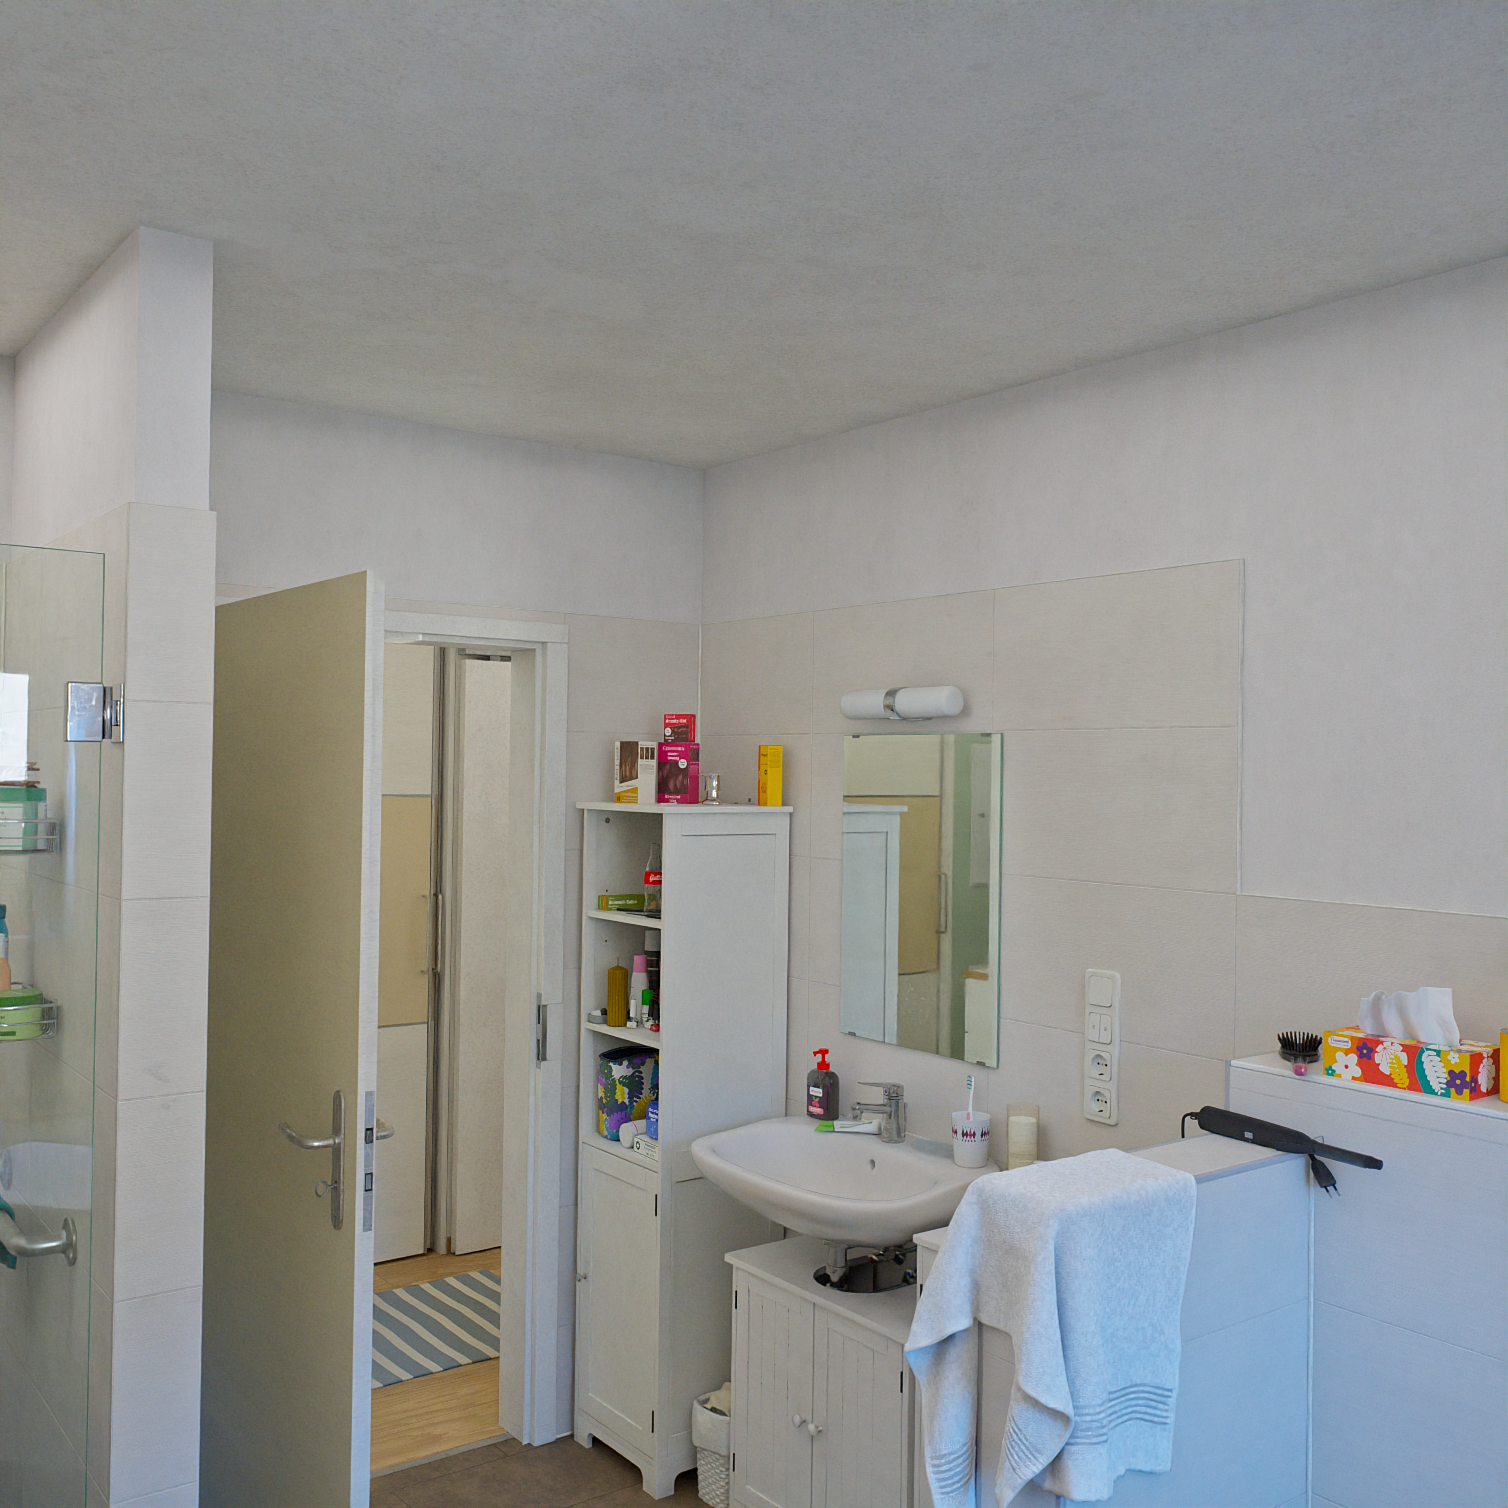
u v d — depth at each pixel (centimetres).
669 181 204.1
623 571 384.8
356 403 332.3
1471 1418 209.7
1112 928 285.4
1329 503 251.3
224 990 297.5
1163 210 212.0
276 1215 272.8
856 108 180.8
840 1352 302.6
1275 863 258.4
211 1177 301.6
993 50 165.8
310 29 163.3
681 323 269.1
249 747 288.7
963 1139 302.0
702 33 163.0
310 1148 246.9
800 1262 326.7
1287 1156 226.4
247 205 215.2
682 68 171.2
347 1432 245.6
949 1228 208.2
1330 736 250.4
